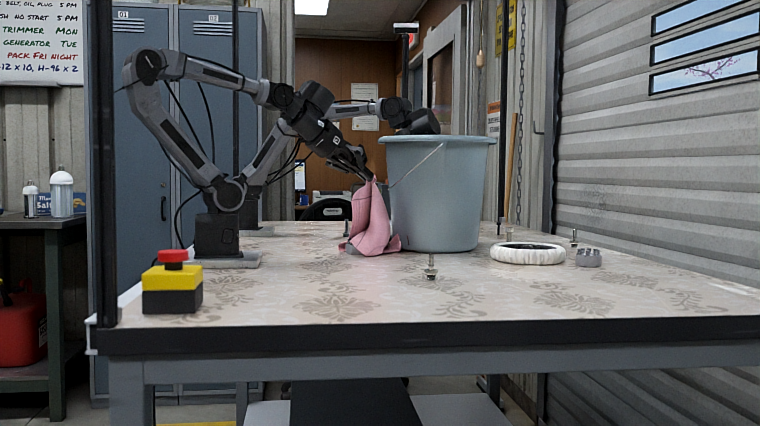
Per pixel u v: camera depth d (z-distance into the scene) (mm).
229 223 1209
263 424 2044
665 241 1601
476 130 3323
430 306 866
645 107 1715
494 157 3179
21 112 3028
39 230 3025
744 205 1319
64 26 3013
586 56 2062
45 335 2853
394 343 777
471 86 3318
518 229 2007
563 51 2256
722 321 831
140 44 2656
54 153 3078
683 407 1509
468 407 2209
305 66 6250
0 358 2673
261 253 1298
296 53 6230
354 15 5411
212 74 1184
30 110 3032
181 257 820
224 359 761
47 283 2557
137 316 791
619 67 1851
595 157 1986
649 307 874
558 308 862
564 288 1009
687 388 1502
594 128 2005
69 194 2668
